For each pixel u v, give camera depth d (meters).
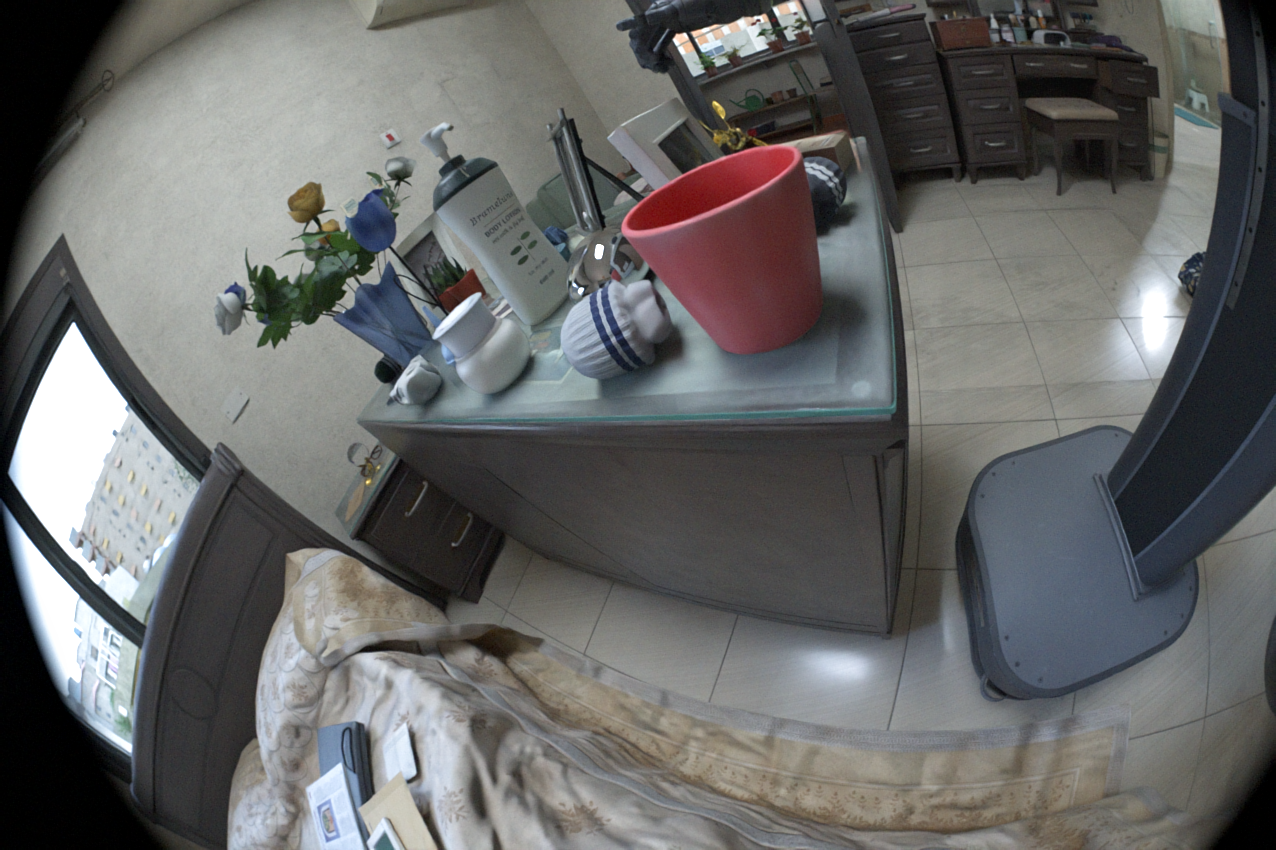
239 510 0.671
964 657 0.550
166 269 0.454
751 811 0.420
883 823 0.380
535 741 0.493
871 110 1.196
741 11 0.268
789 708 0.651
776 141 3.733
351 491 1.105
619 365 0.262
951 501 0.785
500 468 0.472
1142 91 0.546
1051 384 0.798
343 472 1.143
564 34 1.896
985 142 1.370
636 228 0.210
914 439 0.941
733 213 0.153
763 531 0.335
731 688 0.735
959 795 0.353
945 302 1.186
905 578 0.730
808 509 0.272
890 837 0.308
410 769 0.348
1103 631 0.287
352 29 0.841
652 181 0.248
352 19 0.813
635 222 0.213
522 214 0.407
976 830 0.269
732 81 3.507
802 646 0.738
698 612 0.904
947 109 1.370
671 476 0.299
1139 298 0.722
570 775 0.425
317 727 0.433
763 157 0.207
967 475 0.801
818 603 0.515
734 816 0.388
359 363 1.224
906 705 0.546
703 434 0.234
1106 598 0.313
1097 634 0.291
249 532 0.687
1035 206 1.253
